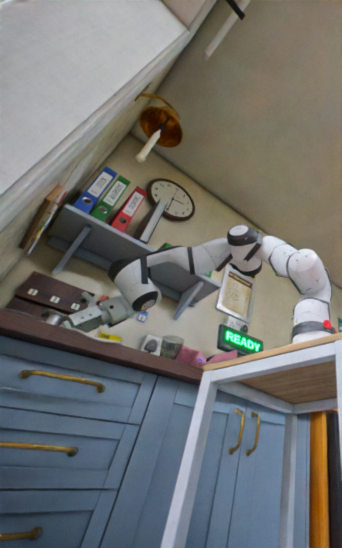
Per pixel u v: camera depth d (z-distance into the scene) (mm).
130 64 773
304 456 1205
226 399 1034
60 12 664
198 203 1993
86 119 608
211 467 907
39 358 695
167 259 1050
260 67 1520
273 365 603
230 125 1754
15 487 589
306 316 827
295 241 2559
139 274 972
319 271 899
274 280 2303
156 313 1447
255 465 1025
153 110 1070
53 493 625
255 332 1915
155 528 740
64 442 675
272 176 2037
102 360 799
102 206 1223
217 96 1627
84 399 735
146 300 962
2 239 644
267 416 1142
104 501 681
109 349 782
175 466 831
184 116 1709
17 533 543
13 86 517
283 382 764
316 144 1857
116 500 699
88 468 689
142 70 807
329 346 564
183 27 1072
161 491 781
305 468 1183
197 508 831
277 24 1383
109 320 963
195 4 1040
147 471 769
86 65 660
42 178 520
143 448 783
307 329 793
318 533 1082
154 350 1306
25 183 474
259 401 809
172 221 1757
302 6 1334
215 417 983
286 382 765
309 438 1268
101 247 1284
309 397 885
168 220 1737
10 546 560
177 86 1585
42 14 625
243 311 1902
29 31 585
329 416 1337
